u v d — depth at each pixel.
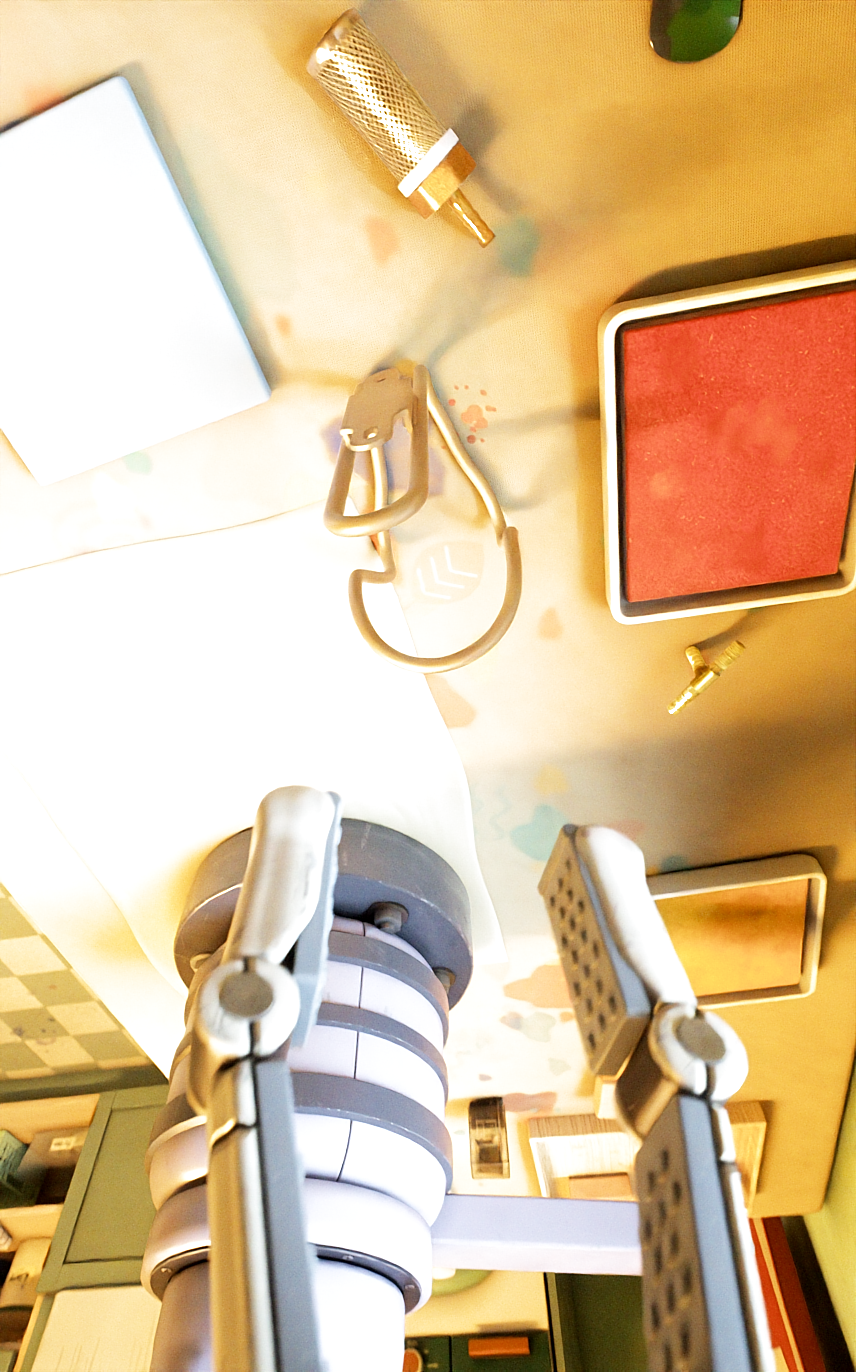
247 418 0.346
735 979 0.579
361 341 0.326
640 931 0.110
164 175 0.284
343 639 0.416
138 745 0.463
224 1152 0.077
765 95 0.275
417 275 0.311
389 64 0.271
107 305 0.310
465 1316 1.726
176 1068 0.433
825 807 0.489
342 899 0.473
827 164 0.287
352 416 0.267
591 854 0.122
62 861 0.528
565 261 0.307
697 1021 0.098
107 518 0.376
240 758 0.468
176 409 0.334
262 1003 0.087
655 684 0.432
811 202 0.295
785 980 0.579
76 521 0.377
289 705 0.443
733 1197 0.081
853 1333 0.870
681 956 0.562
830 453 0.338
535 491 0.365
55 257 0.300
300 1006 0.095
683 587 0.379
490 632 0.284
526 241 0.303
